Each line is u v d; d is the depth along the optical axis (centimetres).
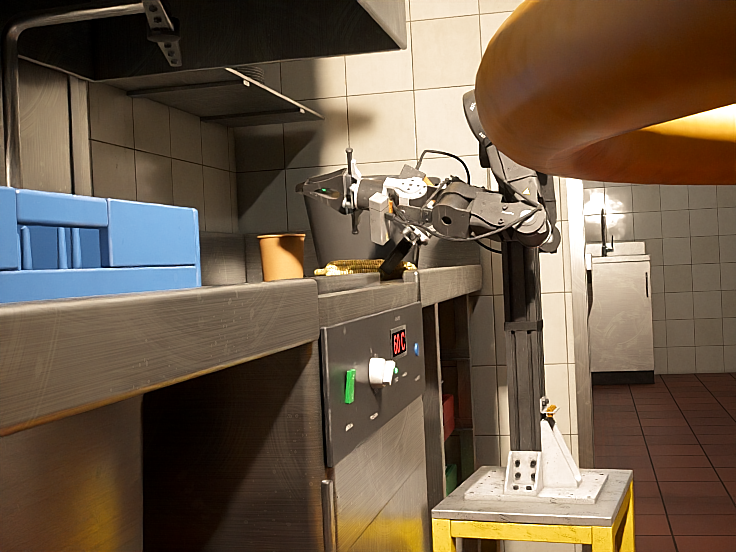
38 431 75.3
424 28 273.4
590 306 279.1
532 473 174.6
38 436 75.3
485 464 271.9
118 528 88.1
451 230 159.5
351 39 171.4
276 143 284.3
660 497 346.2
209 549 112.1
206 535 112.1
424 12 273.3
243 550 111.1
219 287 80.2
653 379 649.2
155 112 234.8
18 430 50.8
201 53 178.1
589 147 56.7
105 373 59.9
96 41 183.0
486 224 154.7
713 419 499.8
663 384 643.1
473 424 267.2
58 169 172.6
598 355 648.6
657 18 32.4
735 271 683.5
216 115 260.5
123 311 62.6
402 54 275.0
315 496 109.2
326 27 172.4
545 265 266.9
